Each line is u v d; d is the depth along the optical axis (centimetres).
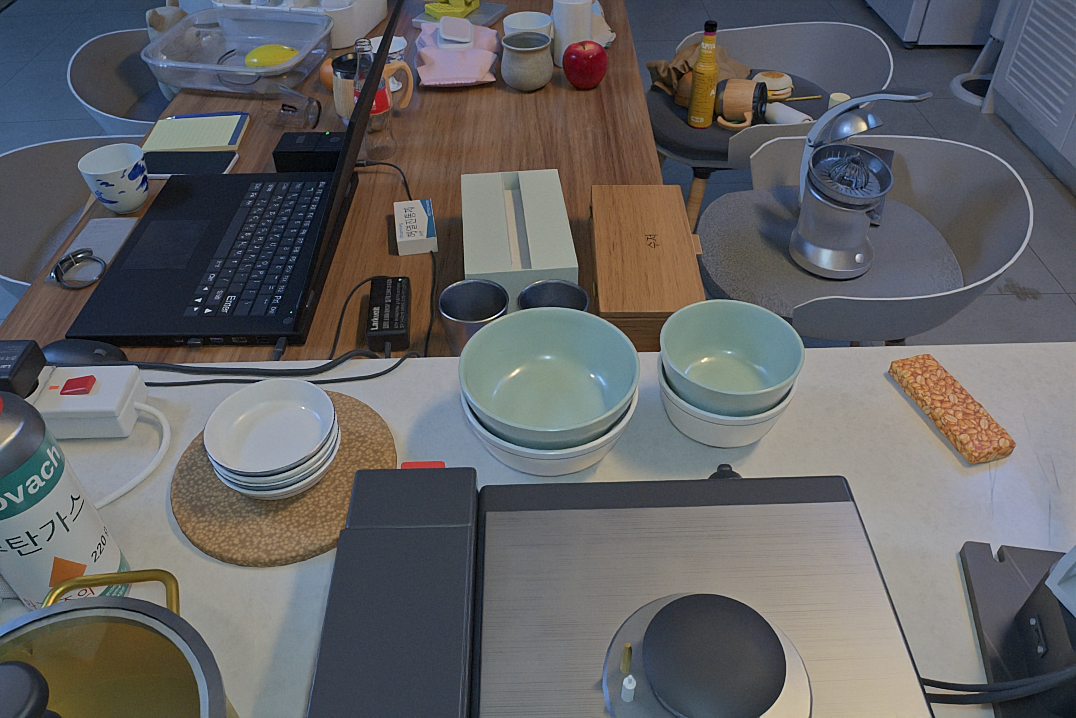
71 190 161.7
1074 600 48.4
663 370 67.9
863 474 65.7
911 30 331.9
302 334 91.1
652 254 94.1
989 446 65.7
